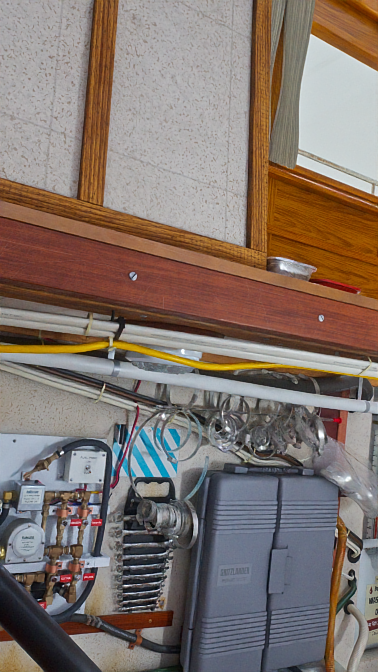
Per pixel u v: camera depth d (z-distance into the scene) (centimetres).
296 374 168.8
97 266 73.8
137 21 90.6
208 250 89.6
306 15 251.4
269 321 88.5
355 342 98.3
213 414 148.6
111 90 84.6
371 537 231.1
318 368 98.9
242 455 157.1
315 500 155.3
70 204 78.1
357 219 271.7
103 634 137.7
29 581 120.9
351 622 181.0
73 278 72.1
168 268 79.3
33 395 129.7
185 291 80.7
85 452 130.5
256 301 87.3
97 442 132.4
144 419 144.2
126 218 82.5
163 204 87.8
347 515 181.1
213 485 141.3
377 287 278.2
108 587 138.5
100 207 80.5
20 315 76.6
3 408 126.2
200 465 152.8
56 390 132.5
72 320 78.7
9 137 76.2
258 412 163.3
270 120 238.0
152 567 142.4
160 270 78.6
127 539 140.6
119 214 82.0
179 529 136.1
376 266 278.1
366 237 274.7
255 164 97.9
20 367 124.5
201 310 82.0
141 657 142.8
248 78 101.8
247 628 142.5
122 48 88.3
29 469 127.8
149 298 77.7
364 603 189.2
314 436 154.3
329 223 262.1
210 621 136.8
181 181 90.4
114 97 86.1
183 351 101.4
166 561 144.5
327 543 157.3
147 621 142.8
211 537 138.9
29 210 69.3
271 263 96.2
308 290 92.9
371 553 210.1
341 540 166.1
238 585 141.5
